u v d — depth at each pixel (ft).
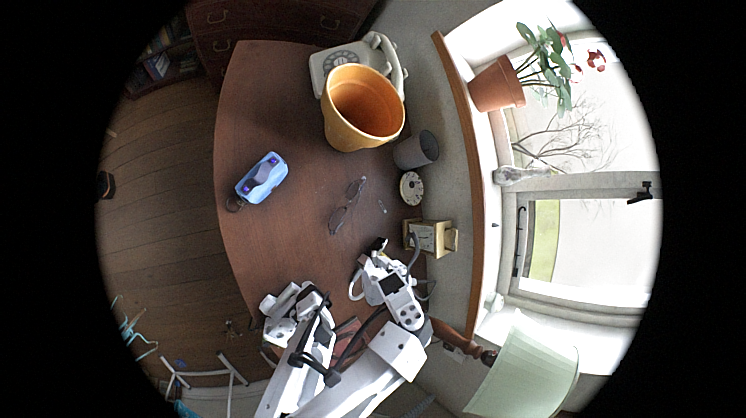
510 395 0.224
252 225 0.647
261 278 0.661
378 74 0.616
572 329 0.485
